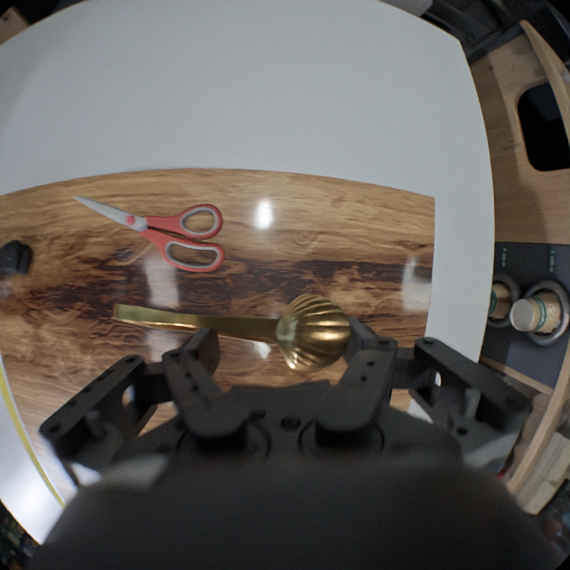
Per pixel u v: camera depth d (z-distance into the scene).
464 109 0.315
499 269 0.511
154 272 0.278
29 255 0.230
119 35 0.207
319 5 0.248
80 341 0.270
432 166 0.318
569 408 0.275
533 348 0.391
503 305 0.466
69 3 0.320
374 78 0.284
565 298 0.303
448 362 0.075
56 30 0.164
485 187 0.341
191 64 0.243
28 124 0.204
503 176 0.461
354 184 0.302
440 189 0.325
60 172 0.235
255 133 0.274
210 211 0.271
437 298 0.348
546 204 0.346
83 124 0.230
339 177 0.298
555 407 0.285
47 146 0.222
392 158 0.306
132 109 0.241
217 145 0.270
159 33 0.222
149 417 0.089
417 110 0.302
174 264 0.270
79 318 0.267
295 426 0.056
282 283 0.304
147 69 0.233
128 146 0.250
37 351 0.258
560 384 0.287
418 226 0.324
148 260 0.275
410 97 0.297
